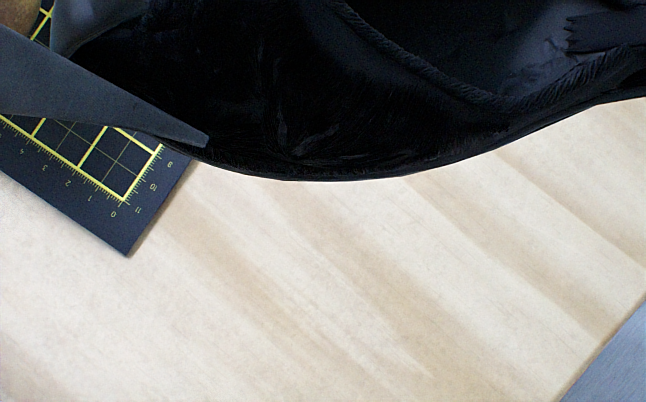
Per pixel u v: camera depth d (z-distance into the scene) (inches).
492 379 23.64
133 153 23.63
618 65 15.07
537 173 23.77
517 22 15.82
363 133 14.94
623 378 36.11
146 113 14.60
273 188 23.72
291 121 14.97
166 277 23.66
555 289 23.70
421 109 14.91
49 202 23.59
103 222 23.59
